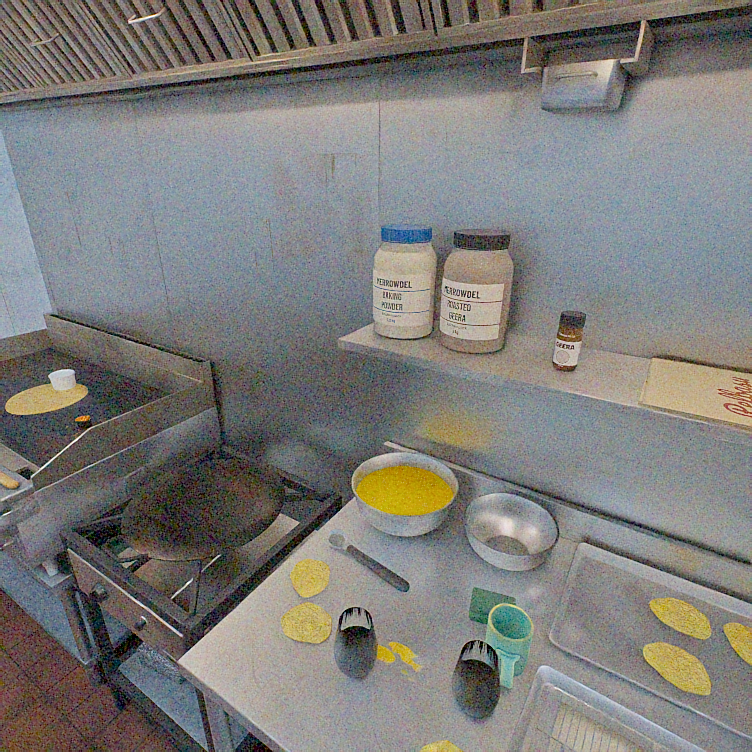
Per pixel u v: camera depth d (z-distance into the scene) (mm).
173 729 1491
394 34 958
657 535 1135
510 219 1086
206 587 1447
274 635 997
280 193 1420
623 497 1163
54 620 1891
